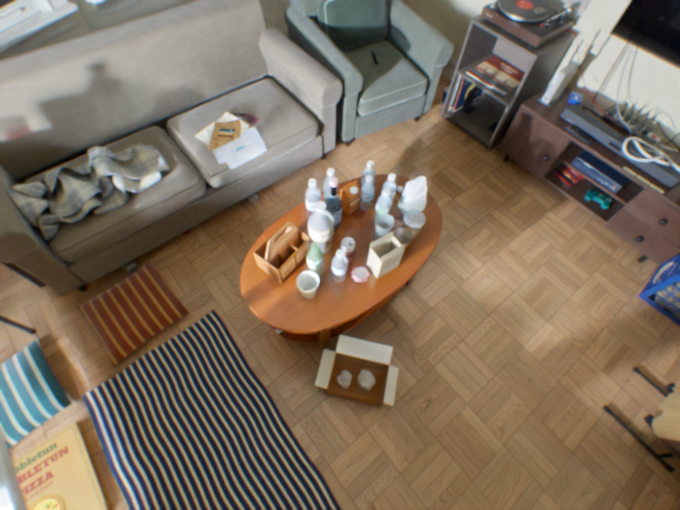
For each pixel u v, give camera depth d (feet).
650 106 7.090
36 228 5.645
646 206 6.570
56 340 6.092
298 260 5.224
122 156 6.331
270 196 7.866
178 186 6.150
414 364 6.158
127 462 5.223
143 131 6.768
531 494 5.276
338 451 5.445
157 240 6.603
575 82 7.905
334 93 6.888
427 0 9.647
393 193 5.616
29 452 5.135
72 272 5.948
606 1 6.762
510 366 6.215
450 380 6.050
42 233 5.397
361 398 5.496
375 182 6.219
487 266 7.212
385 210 5.480
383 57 8.305
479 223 7.748
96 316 6.057
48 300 6.443
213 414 5.607
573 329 6.612
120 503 5.003
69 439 5.239
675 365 6.355
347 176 8.262
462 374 6.109
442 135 9.106
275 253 5.004
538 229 7.738
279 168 7.414
